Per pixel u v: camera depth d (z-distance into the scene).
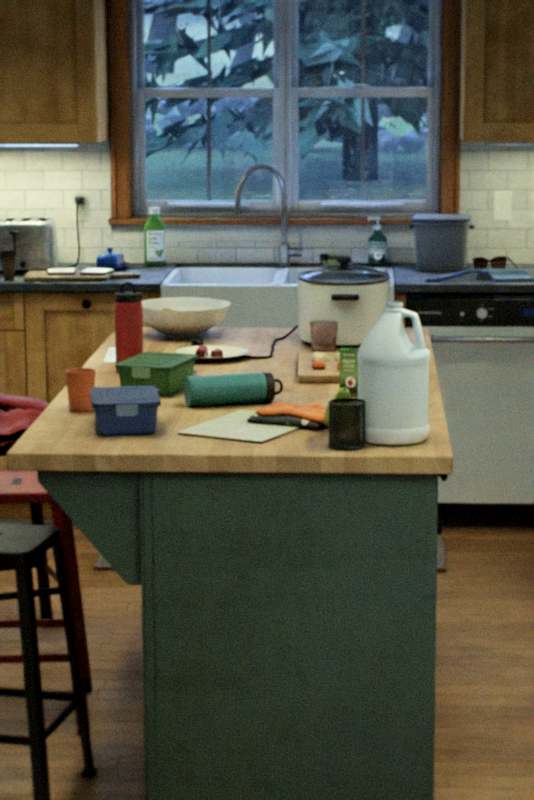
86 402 4.492
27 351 6.943
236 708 4.158
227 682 4.148
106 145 7.387
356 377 4.657
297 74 7.396
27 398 5.565
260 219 7.390
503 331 6.828
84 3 6.969
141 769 4.724
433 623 4.096
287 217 7.445
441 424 4.332
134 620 5.931
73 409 4.498
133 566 4.126
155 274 7.104
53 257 7.153
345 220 7.372
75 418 4.420
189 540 4.092
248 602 4.111
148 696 4.165
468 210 7.356
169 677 4.154
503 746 4.866
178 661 4.145
